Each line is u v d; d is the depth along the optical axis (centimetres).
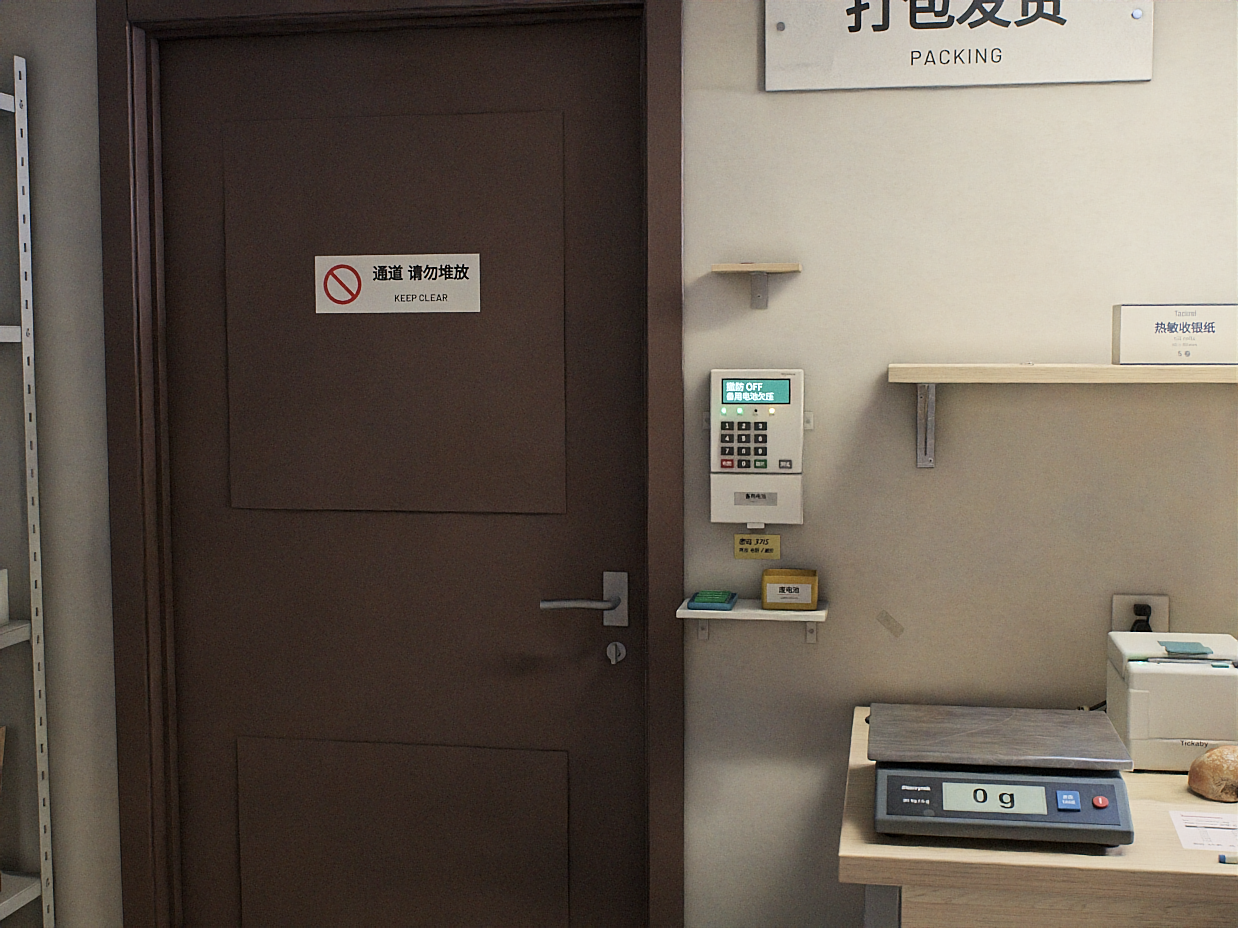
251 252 269.9
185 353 273.9
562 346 261.4
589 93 257.7
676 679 254.1
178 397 274.8
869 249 244.7
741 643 253.2
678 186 247.9
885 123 242.8
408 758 271.9
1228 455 237.4
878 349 245.6
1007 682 246.0
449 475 266.6
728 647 253.6
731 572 252.5
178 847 280.4
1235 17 232.4
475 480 265.9
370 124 264.3
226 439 273.8
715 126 247.5
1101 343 239.5
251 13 258.3
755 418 246.5
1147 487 239.9
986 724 200.8
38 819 276.5
